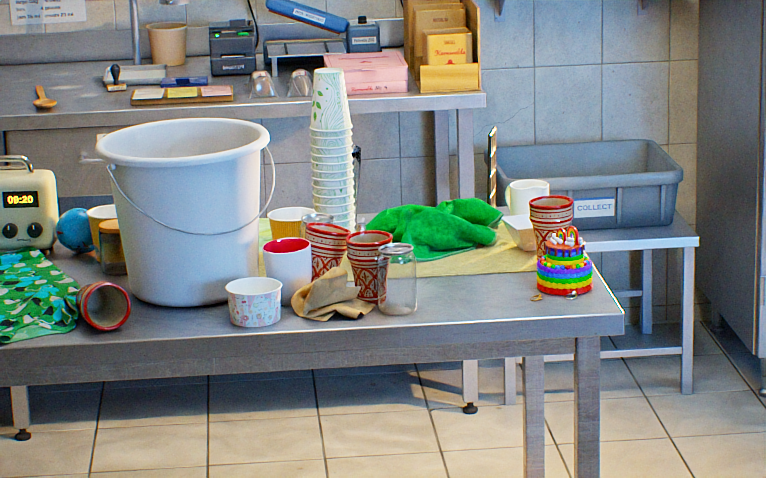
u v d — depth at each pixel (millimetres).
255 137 3374
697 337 5746
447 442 5022
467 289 3359
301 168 5652
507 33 5592
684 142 5730
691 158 5746
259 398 5368
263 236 3704
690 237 5158
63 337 3177
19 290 3423
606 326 3216
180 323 3228
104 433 5152
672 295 5862
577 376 3276
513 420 5155
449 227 3551
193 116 4869
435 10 5045
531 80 5637
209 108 4867
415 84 5043
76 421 5242
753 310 5149
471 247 3579
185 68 5343
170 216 3233
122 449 5041
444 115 5552
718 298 5523
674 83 5677
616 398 5292
